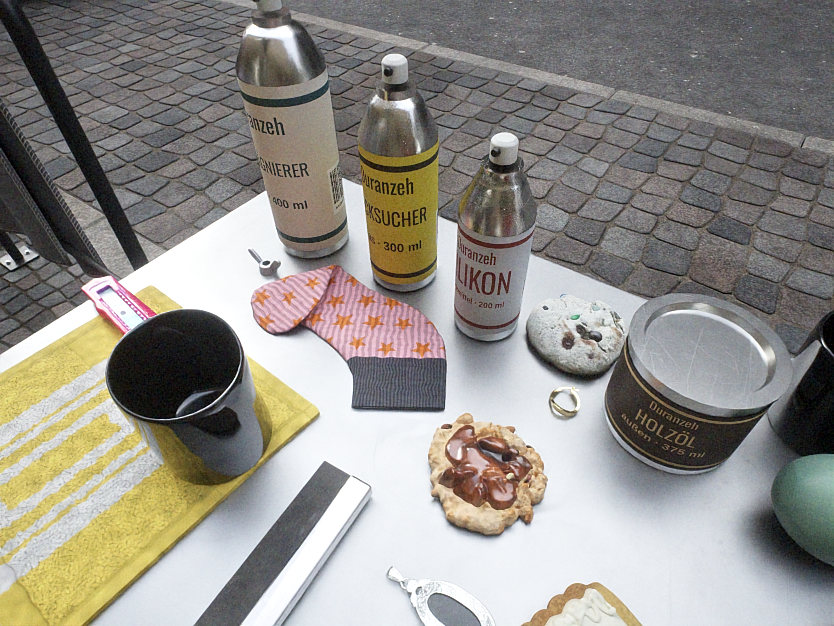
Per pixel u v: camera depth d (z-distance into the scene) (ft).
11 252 6.116
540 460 1.096
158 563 0.994
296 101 1.260
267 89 1.231
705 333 1.062
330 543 0.975
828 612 0.923
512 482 1.040
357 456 1.144
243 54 1.225
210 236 1.692
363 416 1.214
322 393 1.261
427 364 1.300
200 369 1.195
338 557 0.998
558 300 1.386
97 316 1.430
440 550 1.004
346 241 1.666
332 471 1.087
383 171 1.221
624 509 1.055
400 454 1.146
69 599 0.940
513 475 1.042
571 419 1.202
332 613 0.931
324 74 1.292
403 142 1.173
